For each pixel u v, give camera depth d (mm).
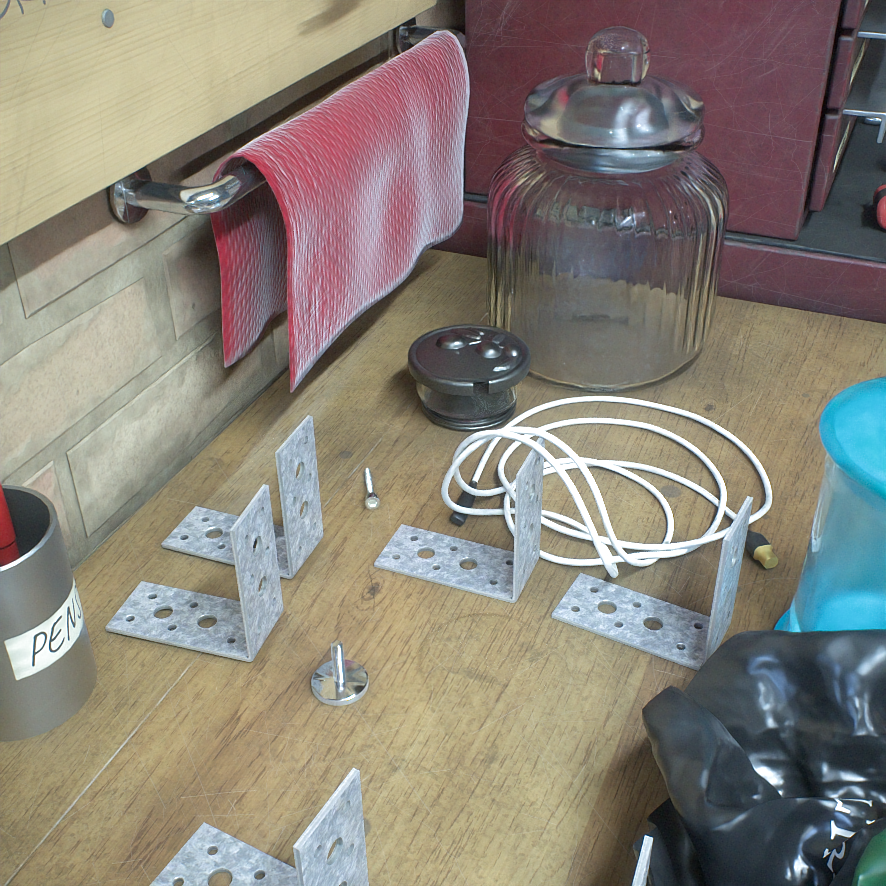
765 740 527
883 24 877
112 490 694
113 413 682
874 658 504
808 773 512
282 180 656
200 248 729
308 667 597
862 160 1076
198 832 507
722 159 907
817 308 931
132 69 578
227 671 595
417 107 812
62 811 522
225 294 707
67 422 642
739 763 477
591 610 626
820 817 436
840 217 962
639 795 525
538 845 503
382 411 808
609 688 582
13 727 552
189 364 744
